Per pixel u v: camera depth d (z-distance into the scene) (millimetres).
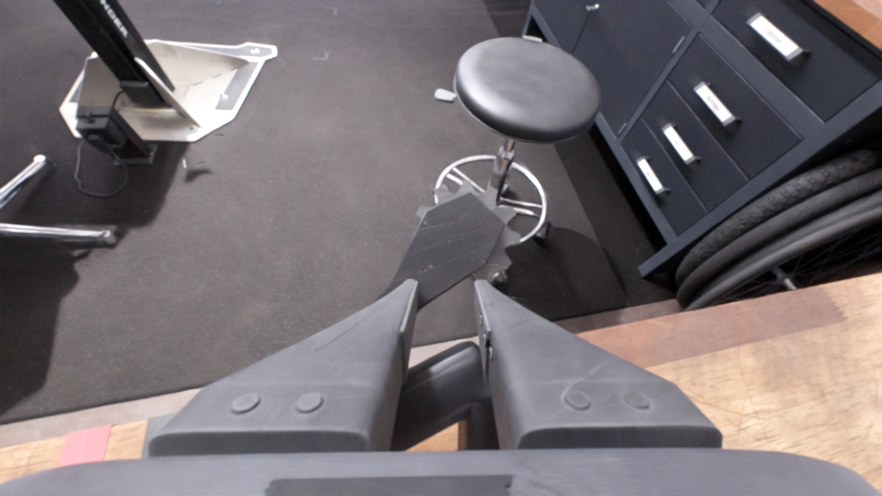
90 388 875
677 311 1206
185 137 1309
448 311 1098
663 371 219
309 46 1713
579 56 1451
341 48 1737
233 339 976
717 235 870
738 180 875
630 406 63
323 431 56
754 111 818
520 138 681
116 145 1128
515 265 1215
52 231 1002
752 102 820
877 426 218
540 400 64
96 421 846
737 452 51
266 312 1026
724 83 879
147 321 973
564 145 1577
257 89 1509
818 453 205
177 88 1416
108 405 871
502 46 764
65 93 1363
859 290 273
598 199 1431
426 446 182
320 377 69
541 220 1073
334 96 1548
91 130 1067
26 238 1050
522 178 1433
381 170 1361
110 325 955
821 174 722
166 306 999
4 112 1279
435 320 1077
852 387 230
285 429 56
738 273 748
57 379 876
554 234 1306
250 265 1094
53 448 163
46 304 963
